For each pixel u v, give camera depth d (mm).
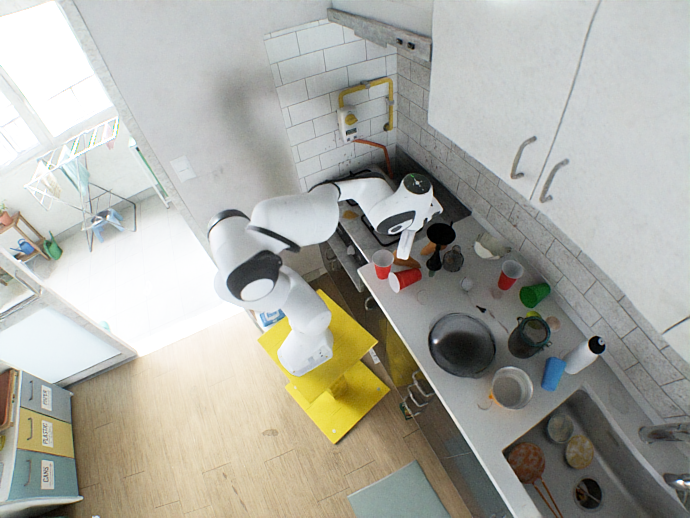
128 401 1917
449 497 1392
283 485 1542
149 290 2473
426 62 1176
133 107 1042
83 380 2035
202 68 1060
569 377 899
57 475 1418
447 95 743
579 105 433
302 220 623
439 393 954
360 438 1651
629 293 473
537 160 580
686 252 345
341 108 1340
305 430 1714
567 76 426
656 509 704
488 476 857
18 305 1418
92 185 2858
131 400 1920
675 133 306
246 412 1813
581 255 885
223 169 1410
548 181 530
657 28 280
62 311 1551
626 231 442
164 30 902
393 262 1238
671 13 268
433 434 1325
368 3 863
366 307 1325
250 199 1598
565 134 489
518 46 485
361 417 1709
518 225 1122
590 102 410
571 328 997
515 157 583
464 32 584
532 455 922
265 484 1552
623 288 484
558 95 463
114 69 914
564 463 886
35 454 1352
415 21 731
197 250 2666
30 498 1211
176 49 968
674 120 302
